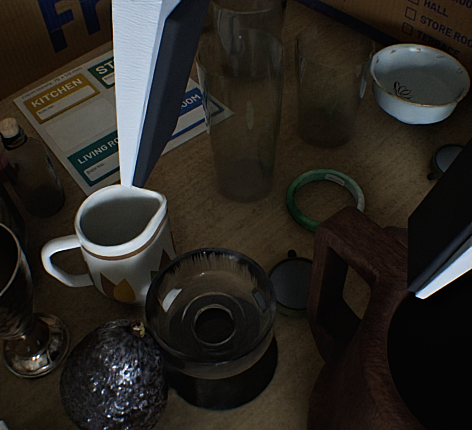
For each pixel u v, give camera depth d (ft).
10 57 2.282
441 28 1.677
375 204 1.475
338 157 1.589
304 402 1.147
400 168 1.554
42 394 1.175
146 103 0.237
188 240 1.425
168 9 0.204
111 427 0.970
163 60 0.219
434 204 0.295
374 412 0.599
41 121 1.739
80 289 1.344
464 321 0.870
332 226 0.760
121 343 0.923
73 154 1.633
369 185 1.518
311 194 1.505
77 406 0.964
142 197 1.173
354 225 0.756
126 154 0.261
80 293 1.337
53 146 1.665
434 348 1.016
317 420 0.856
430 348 1.022
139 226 1.317
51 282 1.360
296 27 2.026
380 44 1.943
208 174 1.566
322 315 0.970
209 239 1.425
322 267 0.833
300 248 1.396
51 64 2.467
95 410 0.951
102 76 1.871
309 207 1.477
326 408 0.832
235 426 1.120
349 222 0.761
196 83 1.823
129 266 1.106
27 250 1.425
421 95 1.688
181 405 1.153
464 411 1.037
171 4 0.206
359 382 0.641
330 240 0.760
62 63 2.510
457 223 0.257
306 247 1.397
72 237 1.116
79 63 1.942
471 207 0.247
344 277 0.919
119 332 0.937
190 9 0.216
